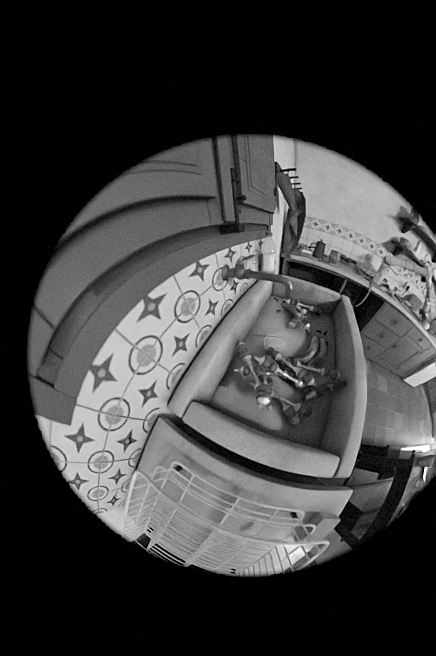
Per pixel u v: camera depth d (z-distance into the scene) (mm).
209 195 71
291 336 491
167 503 93
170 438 193
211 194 71
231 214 139
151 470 140
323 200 346
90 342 63
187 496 118
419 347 435
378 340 850
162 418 223
